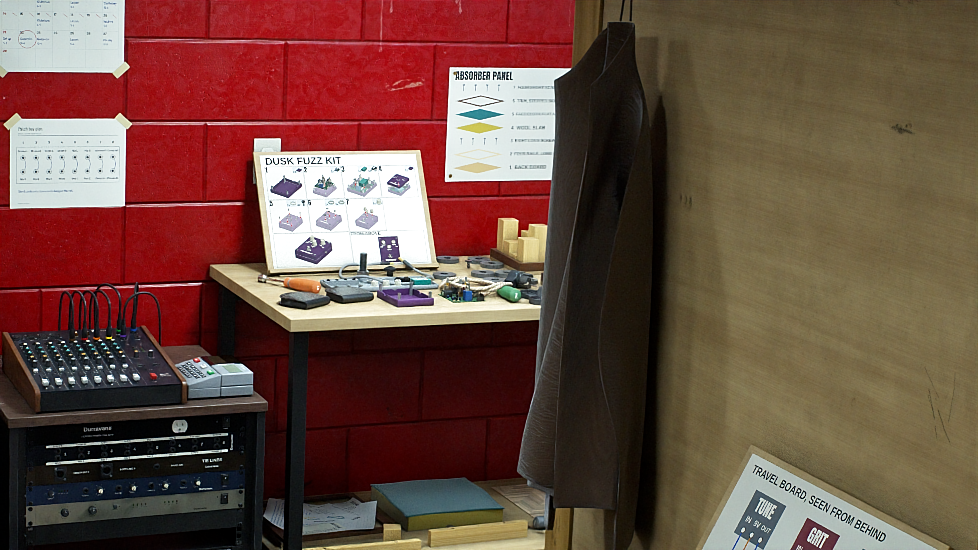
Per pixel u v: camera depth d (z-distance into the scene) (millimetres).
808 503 2565
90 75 4679
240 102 4845
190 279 4881
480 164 5145
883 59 2463
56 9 4614
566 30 5174
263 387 5019
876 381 2501
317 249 4842
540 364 3073
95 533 4216
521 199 5217
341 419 5127
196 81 4788
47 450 4136
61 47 4636
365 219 4917
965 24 2312
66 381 4174
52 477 4151
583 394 2978
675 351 2974
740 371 2803
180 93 4778
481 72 5095
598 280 2966
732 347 2821
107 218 4764
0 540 4221
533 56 5149
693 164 2905
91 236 4757
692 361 2928
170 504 4273
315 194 4884
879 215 2482
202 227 4868
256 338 4985
